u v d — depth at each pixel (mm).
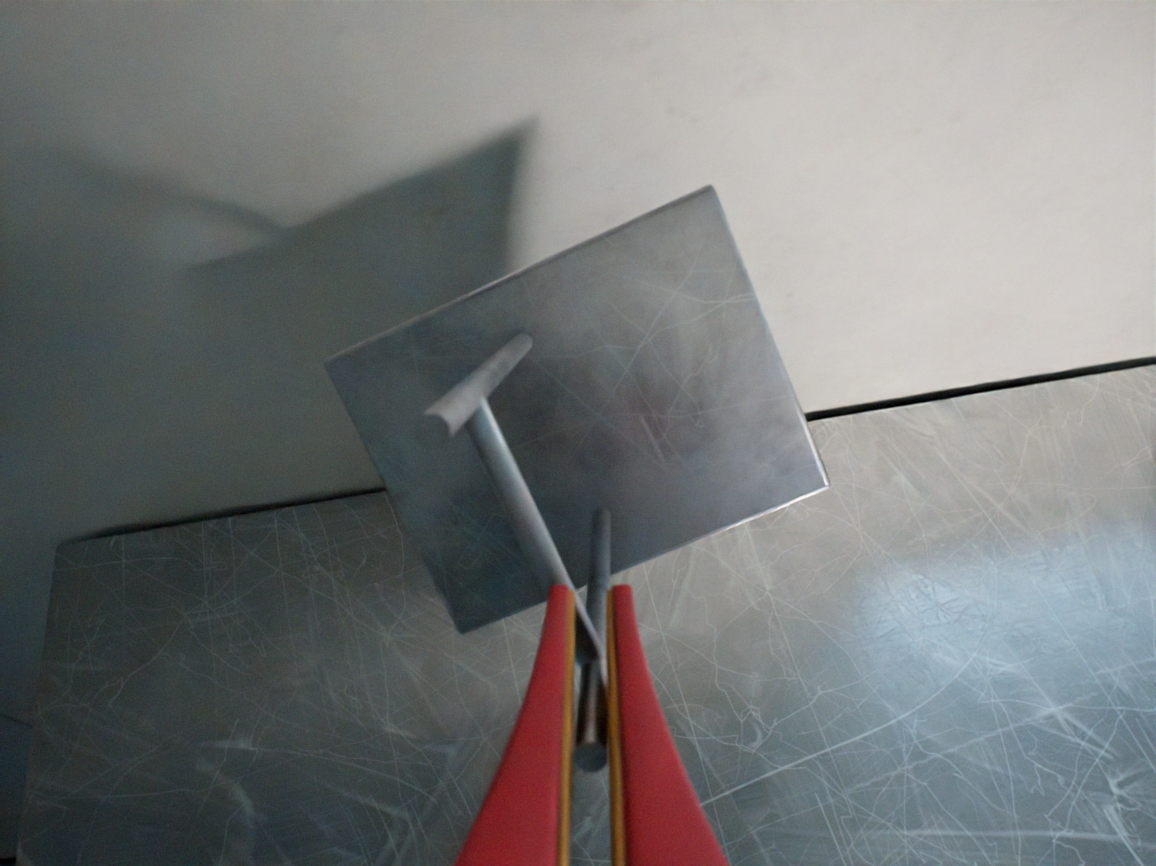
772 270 411
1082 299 493
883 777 424
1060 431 532
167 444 435
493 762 423
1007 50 324
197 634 453
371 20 263
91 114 271
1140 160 396
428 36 271
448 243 352
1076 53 332
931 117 346
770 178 357
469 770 421
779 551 486
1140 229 444
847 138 346
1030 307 489
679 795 114
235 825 405
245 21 255
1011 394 546
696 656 453
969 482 512
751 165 348
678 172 344
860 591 474
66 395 386
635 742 122
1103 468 519
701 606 468
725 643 457
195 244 326
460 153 314
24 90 260
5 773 880
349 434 461
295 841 403
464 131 306
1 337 347
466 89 291
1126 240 450
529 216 348
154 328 360
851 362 502
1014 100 347
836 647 457
